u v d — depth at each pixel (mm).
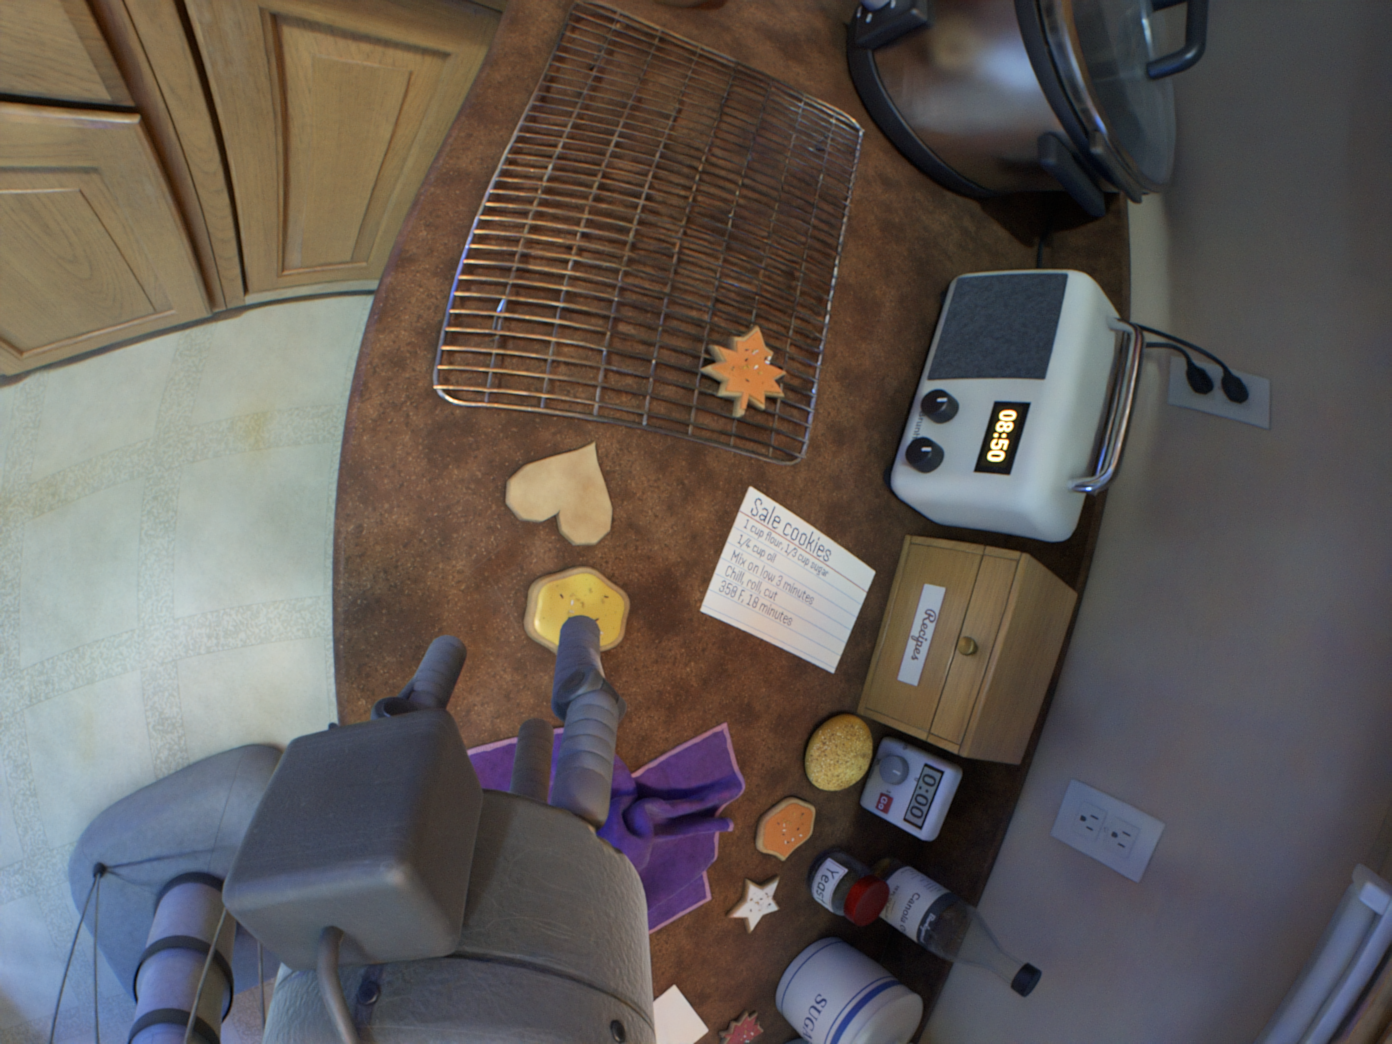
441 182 98
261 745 893
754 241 219
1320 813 359
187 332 292
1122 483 408
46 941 699
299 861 65
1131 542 428
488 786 363
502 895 94
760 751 491
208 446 509
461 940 86
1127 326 216
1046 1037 649
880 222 230
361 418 195
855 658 494
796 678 469
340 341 532
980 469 321
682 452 308
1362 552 239
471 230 134
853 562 432
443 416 220
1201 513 359
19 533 283
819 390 323
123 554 511
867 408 351
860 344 310
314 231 204
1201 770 446
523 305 196
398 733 78
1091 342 236
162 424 405
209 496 574
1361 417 155
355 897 66
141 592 582
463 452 240
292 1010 79
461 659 173
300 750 77
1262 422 254
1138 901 529
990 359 284
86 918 658
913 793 547
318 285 361
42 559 366
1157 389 325
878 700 509
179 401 398
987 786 624
